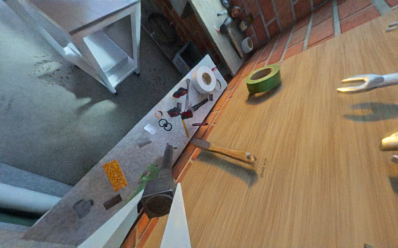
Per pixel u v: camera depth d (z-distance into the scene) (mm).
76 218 316
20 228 457
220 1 726
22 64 737
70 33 350
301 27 601
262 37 882
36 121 763
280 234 139
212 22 671
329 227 119
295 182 163
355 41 261
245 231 164
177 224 80
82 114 901
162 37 1105
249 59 883
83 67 774
